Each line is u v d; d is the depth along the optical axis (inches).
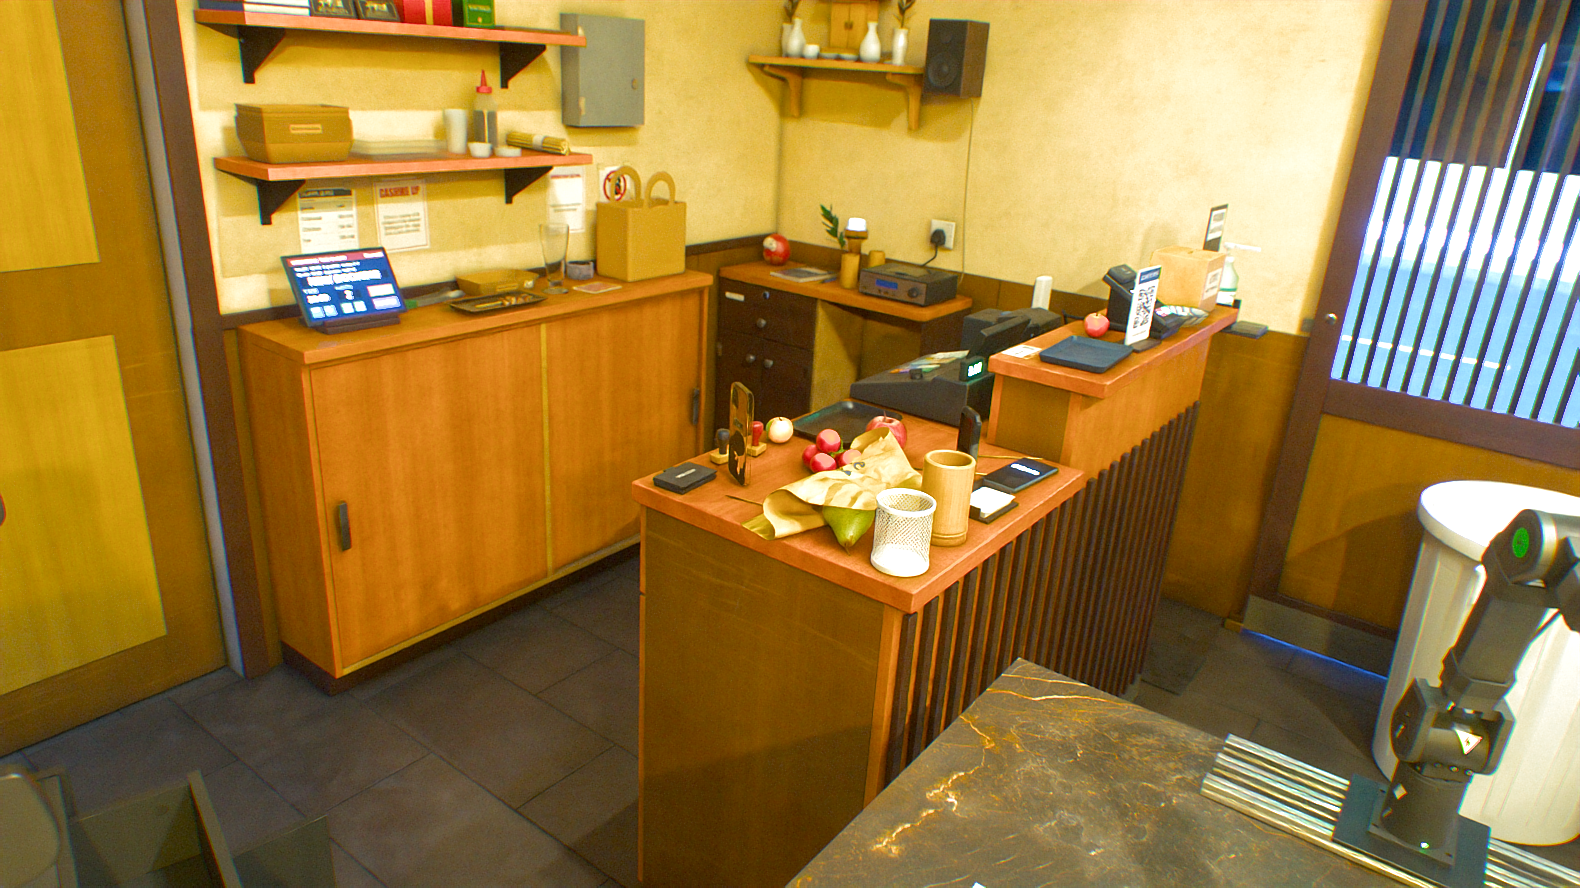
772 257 147.50
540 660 108.60
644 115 122.04
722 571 62.24
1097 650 89.86
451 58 103.14
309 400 88.50
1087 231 124.79
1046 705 52.13
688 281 122.95
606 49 114.86
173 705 97.71
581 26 111.21
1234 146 112.48
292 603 100.00
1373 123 102.35
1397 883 41.83
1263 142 110.64
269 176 82.49
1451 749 40.54
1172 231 118.71
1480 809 91.02
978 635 64.71
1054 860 41.87
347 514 93.34
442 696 101.63
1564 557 33.42
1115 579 89.77
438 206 106.28
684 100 131.09
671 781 70.61
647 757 71.60
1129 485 84.28
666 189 132.60
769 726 63.14
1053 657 79.23
